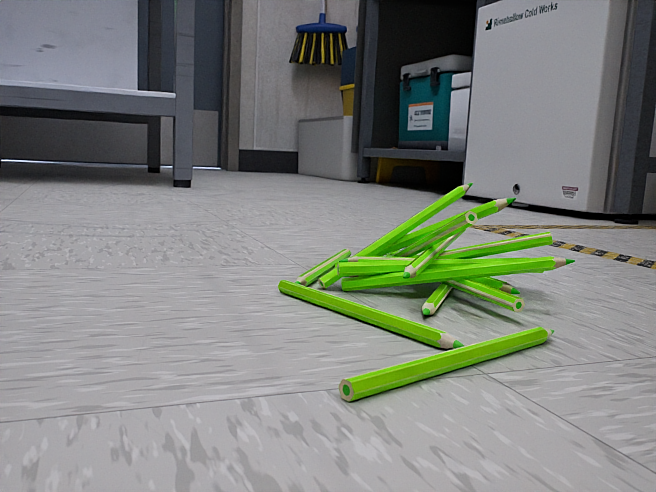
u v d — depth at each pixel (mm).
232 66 2757
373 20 2233
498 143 1491
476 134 1574
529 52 1384
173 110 1544
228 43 2774
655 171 1188
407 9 2331
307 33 2797
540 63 1351
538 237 493
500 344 342
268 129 2872
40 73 1546
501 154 1480
